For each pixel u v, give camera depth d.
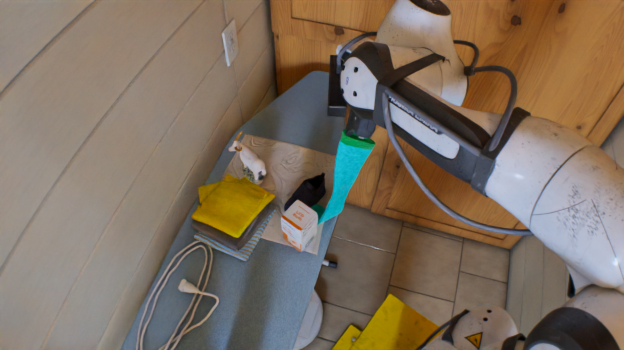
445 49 0.500
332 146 1.138
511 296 1.714
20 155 0.479
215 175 1.077
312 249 0.958
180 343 0.821
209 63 0.976
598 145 1.195
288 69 1.449
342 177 0.904
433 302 1.766
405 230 1.982
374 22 1.163
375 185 1.863
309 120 1.193
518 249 1.806
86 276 0.692
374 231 1.978
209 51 0.957
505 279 1.823
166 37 0.759
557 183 0.308
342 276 1.841
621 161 1.046
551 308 1.284
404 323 0.945
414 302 1.767
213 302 0.879
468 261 1.883
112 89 0.646
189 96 0.926
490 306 0.605
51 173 0.550
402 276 1.841
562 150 0.317
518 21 0.986
